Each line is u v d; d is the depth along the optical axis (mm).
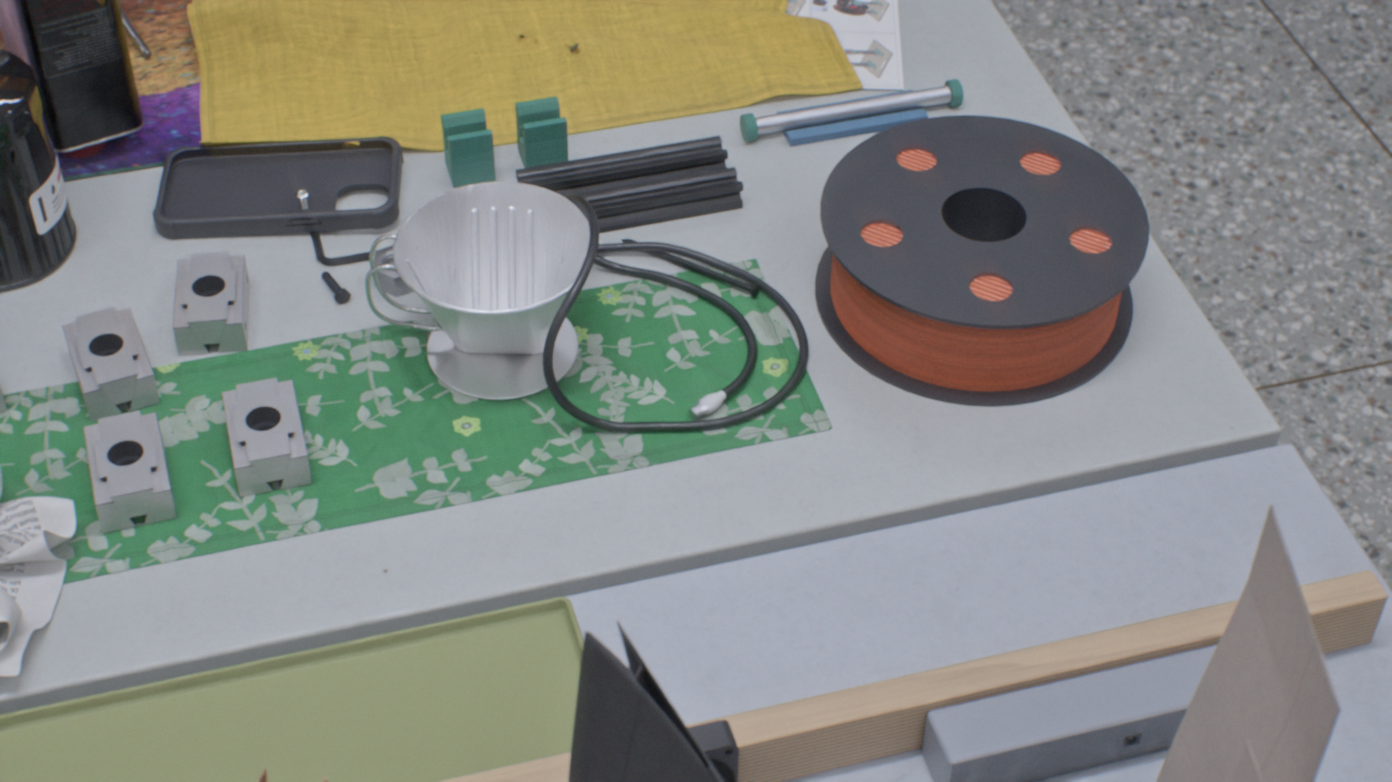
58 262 1340
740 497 1209
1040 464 1230
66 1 1328
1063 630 1142
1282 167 2689
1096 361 1289
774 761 1053
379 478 1215
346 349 1291
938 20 1552
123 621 1138
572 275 1267
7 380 1270
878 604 1153
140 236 1366
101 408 1240
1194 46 2876
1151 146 2717
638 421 1250
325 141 1409
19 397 1258
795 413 1257
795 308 1324
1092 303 1232
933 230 1278
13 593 1148
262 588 1156
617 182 1401
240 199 1384
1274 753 824
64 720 1087
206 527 1186
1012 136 1345
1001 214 1317
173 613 1142
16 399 1257
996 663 1074
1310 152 2712
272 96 1467
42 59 1346
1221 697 881
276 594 1153
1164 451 1239
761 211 1392
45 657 1120
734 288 1336
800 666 1122
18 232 1302
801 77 1490
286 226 1360
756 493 1211
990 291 1244
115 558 1169
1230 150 2713
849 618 1146
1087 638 1087
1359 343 2455
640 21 1531
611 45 1501
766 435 1243
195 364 1280
